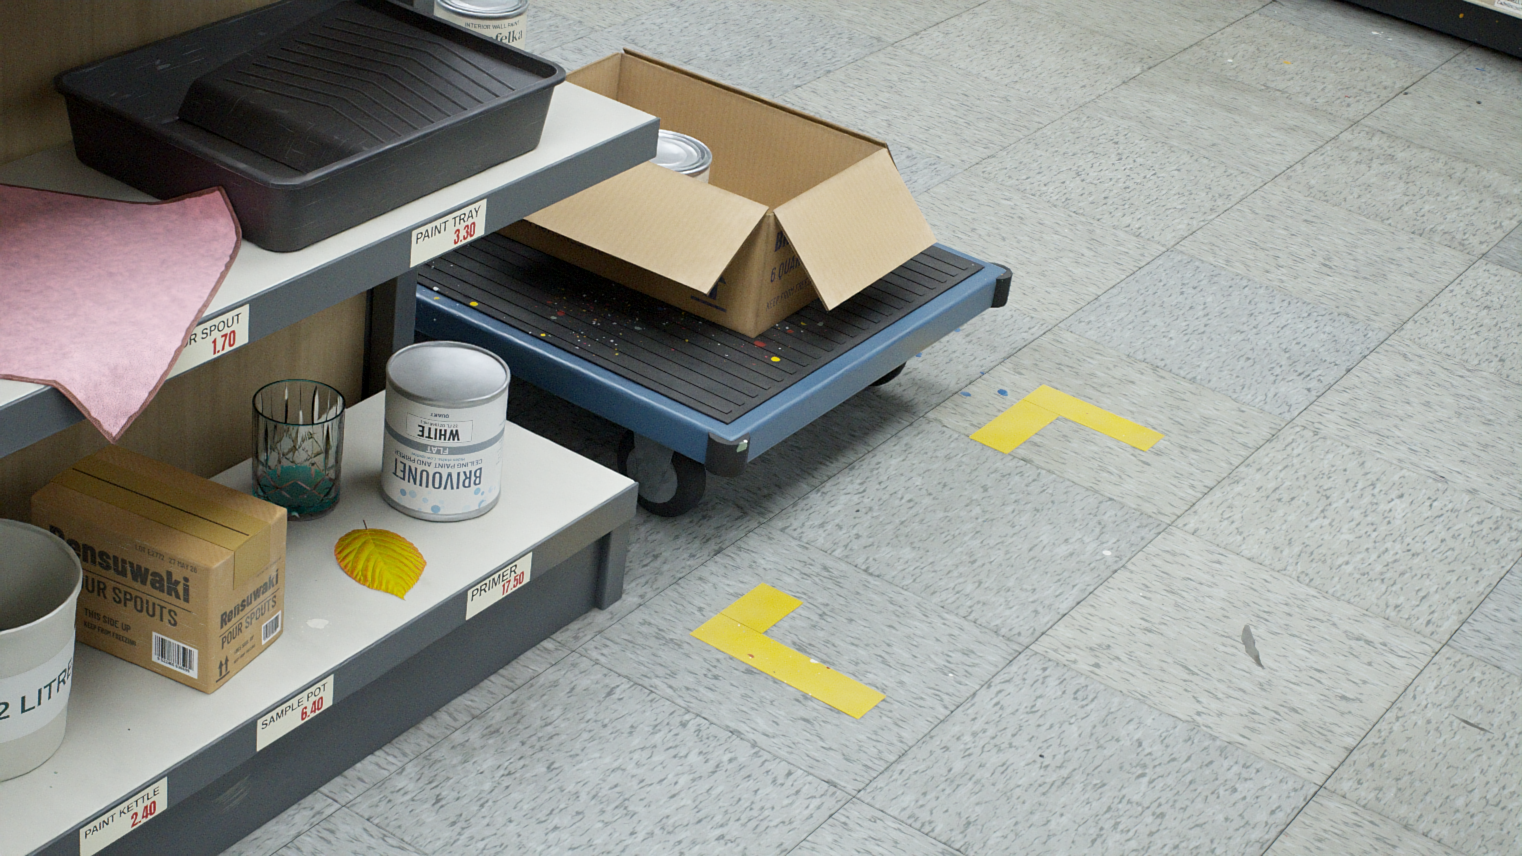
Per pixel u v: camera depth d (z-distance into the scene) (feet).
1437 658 8.085
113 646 6.520
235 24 6.605
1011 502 8.602
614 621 7.707
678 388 7.880
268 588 6.553
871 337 8.363
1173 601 8.189
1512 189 11.556
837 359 8.202
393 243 6.120
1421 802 7.408
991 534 8.407
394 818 6.783
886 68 11.887
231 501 6.514
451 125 6.208
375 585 6.953
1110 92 11.975
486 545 7.203
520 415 8.702
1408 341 10.054
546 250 8.560
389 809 6.812
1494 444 9.392
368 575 6.979
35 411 5.297
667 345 8.116
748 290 8.155
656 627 7.706
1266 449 9.143
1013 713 7.545
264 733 6.447
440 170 6.305
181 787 6.238
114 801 6.048
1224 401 9.423
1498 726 7.796
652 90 9.007
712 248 7.938
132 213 6.029
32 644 5.877
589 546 7.587
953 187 10.801
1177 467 8.949
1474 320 10.298
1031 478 8.758
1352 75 12.580
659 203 8.078
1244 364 9.704
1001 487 8.680
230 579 6.349
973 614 7.979
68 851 5.956
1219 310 10.086
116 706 6.363
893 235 8.408
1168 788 7.318
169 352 5.529
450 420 7.106
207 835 6.491
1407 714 7.792
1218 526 8.631
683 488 8.104
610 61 8.978
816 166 8.744
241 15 6.630
